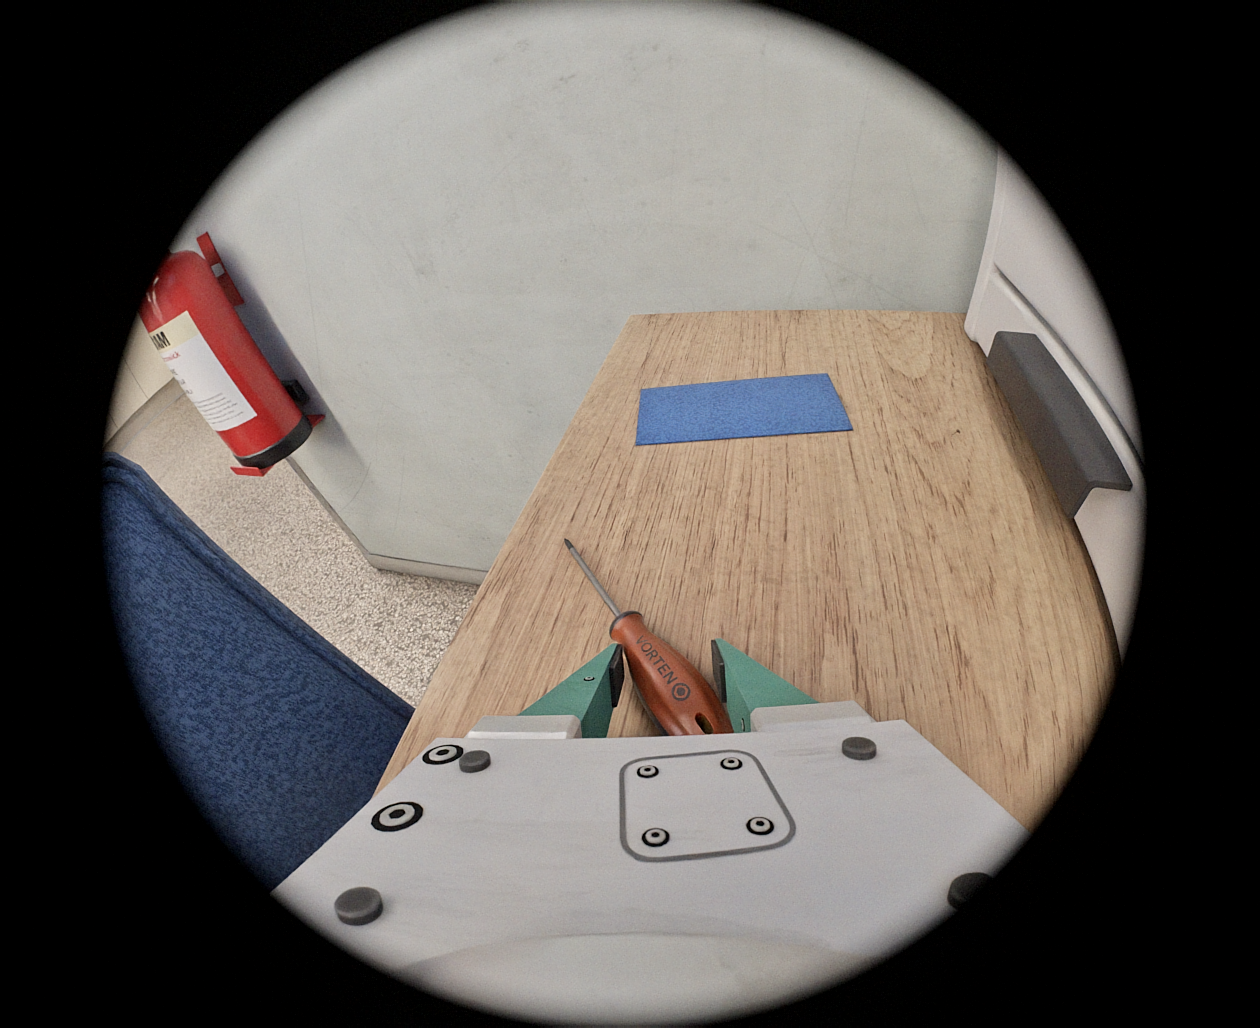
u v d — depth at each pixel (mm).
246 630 190
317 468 1017
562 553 266
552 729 102
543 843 60
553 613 238
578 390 672
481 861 56
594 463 320
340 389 801
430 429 818
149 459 2239
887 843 53
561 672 214
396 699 280
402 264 588
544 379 673
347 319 679
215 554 181
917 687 181
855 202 413
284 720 204
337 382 789
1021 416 226
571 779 77
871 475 270
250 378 686
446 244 553
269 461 757
